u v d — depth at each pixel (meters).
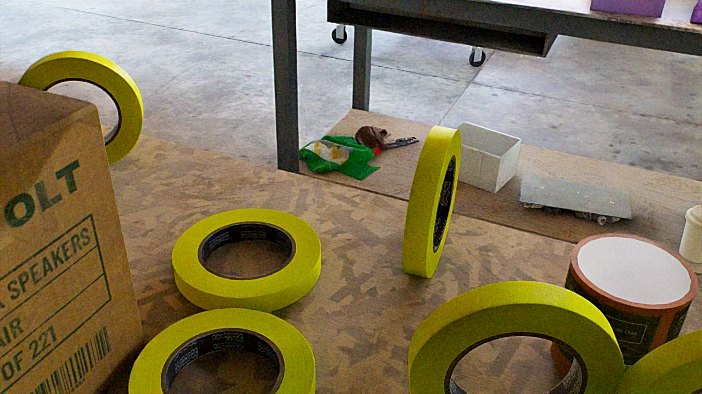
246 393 0.467
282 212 0.621
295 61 1.848
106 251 0.429
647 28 1.410
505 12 1.515
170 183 0.696
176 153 0.749
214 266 0.583
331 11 1.756
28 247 0.368
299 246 0.578
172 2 4.192
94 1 4.179
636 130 2.828
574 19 1.461
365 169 2.075
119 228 0.435
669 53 3.605
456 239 0.623
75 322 0.417
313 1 4.266
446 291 0.562
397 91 3.118
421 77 3.263
